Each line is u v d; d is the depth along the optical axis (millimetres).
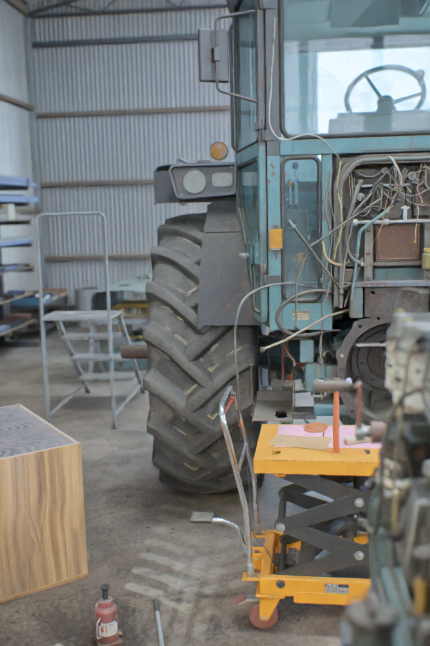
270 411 3616
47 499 3461
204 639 3072
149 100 11472
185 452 4050
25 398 7196
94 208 11834
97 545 3967
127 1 11284
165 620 3222
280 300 3441
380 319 3414
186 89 11382
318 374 3483
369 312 3416
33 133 11596
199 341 3871
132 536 4067
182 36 11169
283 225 3386
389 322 3411
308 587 3047
